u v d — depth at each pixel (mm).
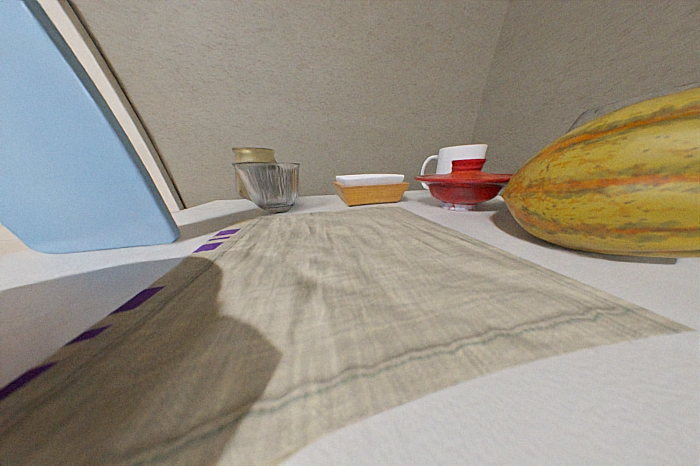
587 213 97
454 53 424
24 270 121
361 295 80
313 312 72
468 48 427
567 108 330
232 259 116
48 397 53
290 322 68
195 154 388
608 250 109
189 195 414
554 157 108
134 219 140
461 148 303
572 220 103
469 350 57
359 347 58
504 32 422
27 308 89
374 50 387
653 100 93
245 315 72
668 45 257
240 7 328
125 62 327
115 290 97
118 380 54
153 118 356
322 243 137
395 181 282
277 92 377
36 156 120
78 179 126
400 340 60
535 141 372
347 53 379
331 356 55
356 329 64
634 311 74
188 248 142
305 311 72
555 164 106
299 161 435
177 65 337
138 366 57
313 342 60
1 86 109
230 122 379
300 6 342
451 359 54
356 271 99
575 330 65
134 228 142
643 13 273
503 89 425
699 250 94
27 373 60
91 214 134
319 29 357
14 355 69
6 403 53
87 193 130
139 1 309
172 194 395
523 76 388
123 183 131
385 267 102
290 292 84
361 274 96
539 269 99
